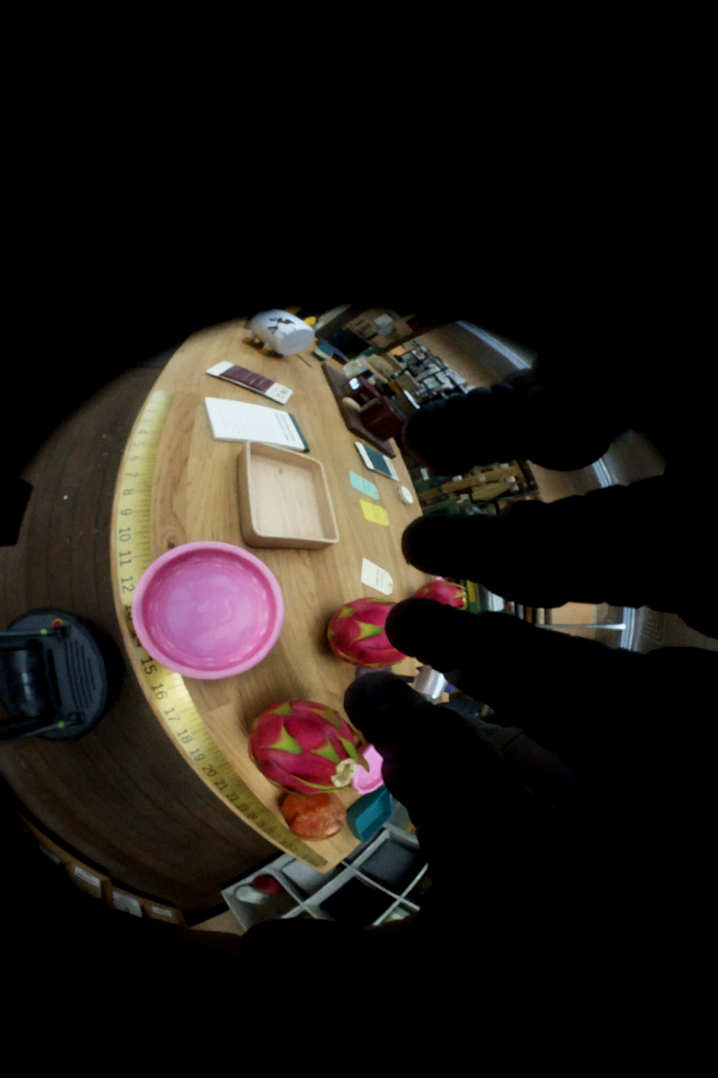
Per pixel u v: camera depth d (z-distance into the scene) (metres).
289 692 0.214
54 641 0.239
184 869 0.461
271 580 0.165
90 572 0.411
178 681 0.133
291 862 0.947
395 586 0.370
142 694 0.619
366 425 0.271
